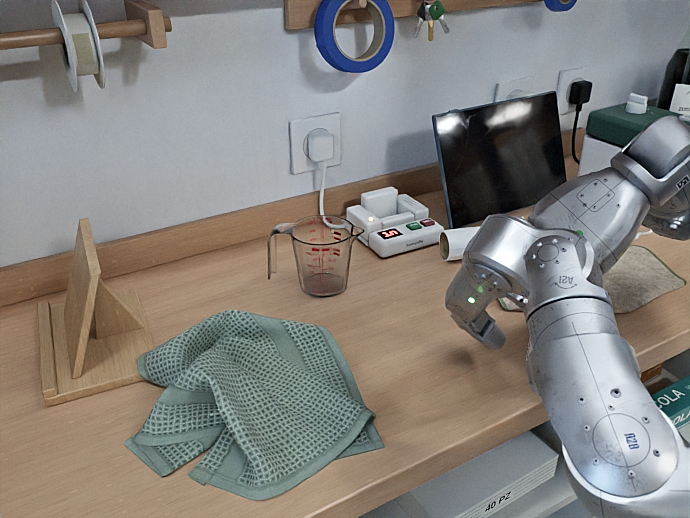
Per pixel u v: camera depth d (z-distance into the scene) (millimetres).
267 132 912
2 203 773
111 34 665
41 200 794
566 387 391
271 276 868
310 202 984
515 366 695
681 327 753
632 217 539
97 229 847
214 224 916
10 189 770
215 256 918
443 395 656
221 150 888
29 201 787
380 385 671
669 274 853
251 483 553
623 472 356
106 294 707
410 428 616
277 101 899
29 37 629
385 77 973
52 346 705
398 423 622
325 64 912
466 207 952
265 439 580
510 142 980
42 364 675
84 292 647
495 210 979
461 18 997
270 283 852
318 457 577
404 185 1067
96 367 685
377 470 572
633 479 354
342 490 553
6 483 565
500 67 1082
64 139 777
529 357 427
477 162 954
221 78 843
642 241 939
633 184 546
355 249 931
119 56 767
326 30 816
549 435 963
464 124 936
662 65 1301
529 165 1003
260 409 604
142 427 599
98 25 658
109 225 853
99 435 614
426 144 1073
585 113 1245
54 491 557
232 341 694
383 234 905
